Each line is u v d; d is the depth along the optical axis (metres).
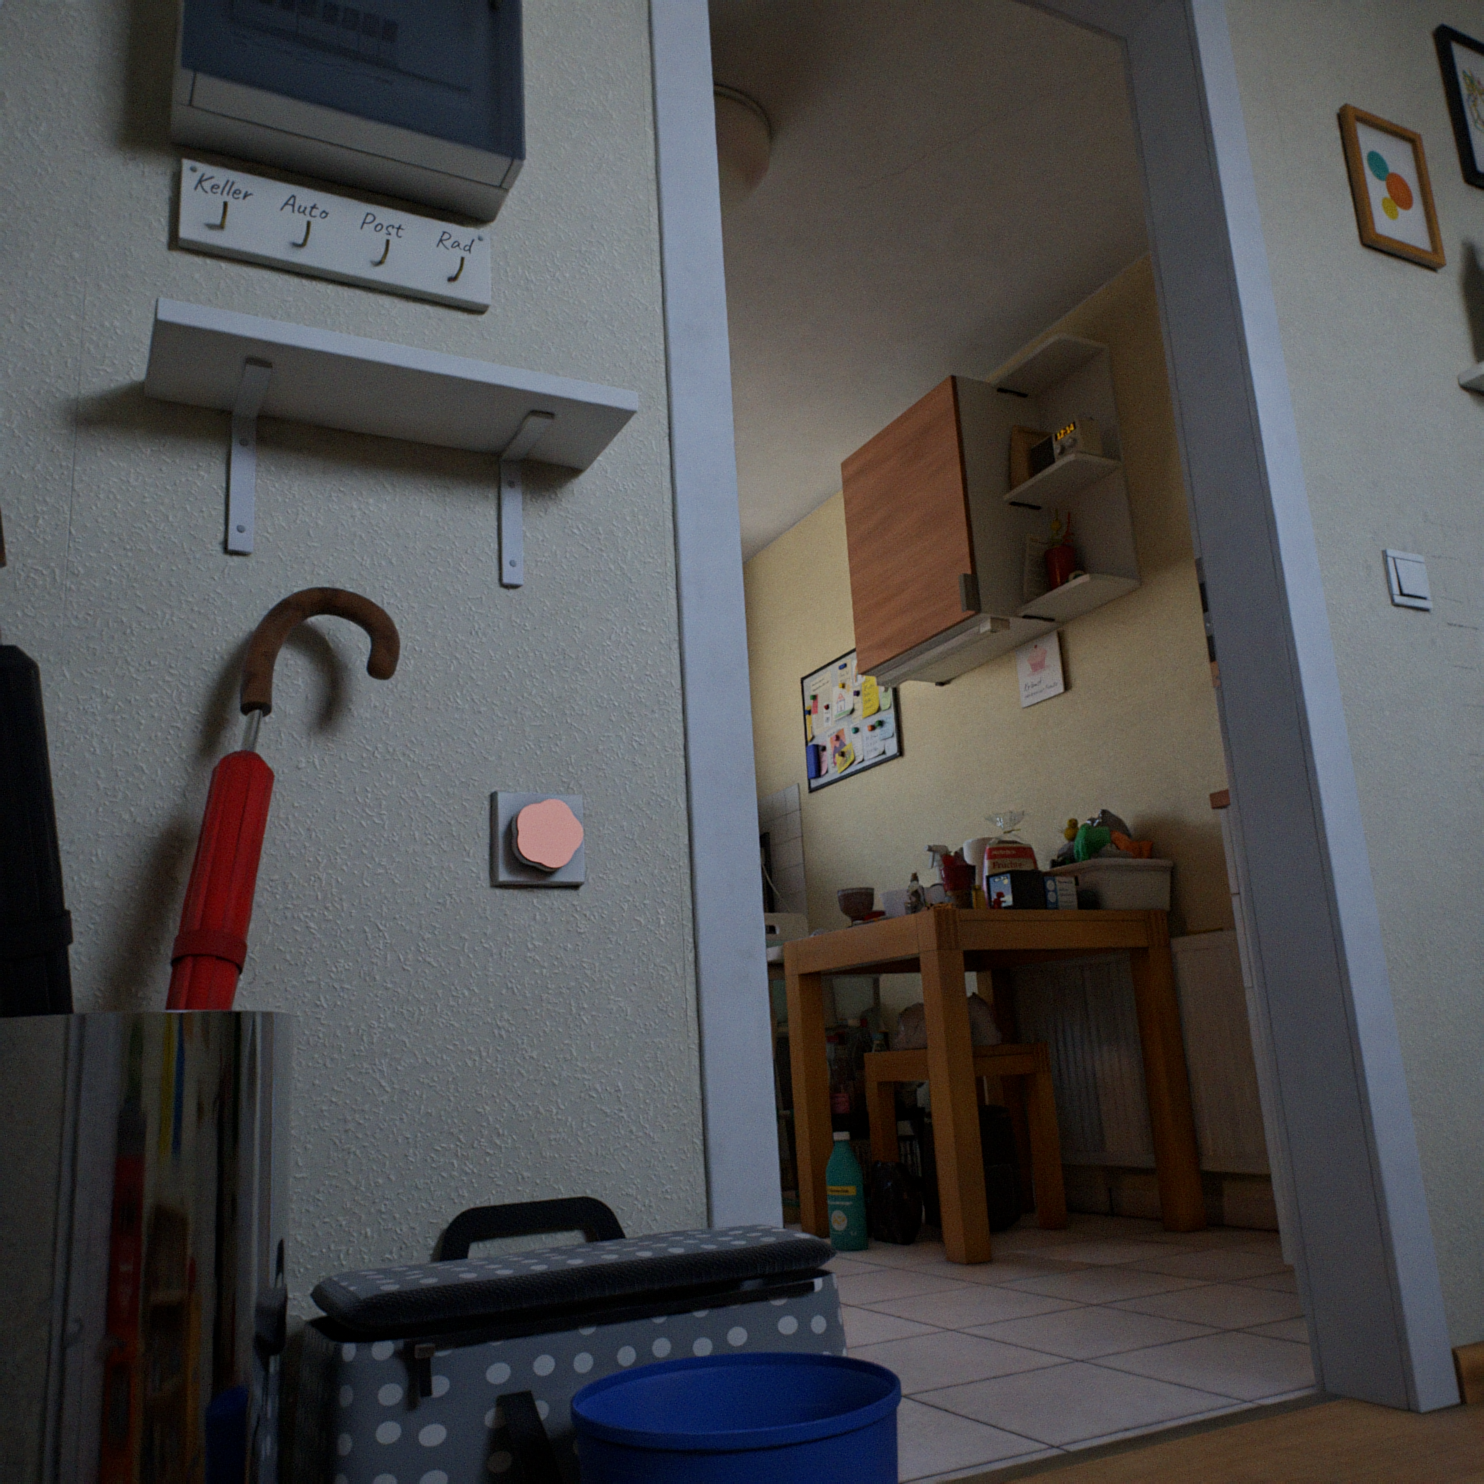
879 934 3.123
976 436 3.747
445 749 1.168
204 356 1.060
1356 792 1.708
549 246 1.341
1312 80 2.067
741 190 2.983
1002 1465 1.411
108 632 1.062
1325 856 1.665
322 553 1.158
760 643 5.385
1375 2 2.211
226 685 1.094
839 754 4.744
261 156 1.203
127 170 1.157
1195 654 3.309
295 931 1.074
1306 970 1.680
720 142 2.858
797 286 3.606
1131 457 3.549
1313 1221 1.650
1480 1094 1.696
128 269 1.137
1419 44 2.246
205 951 0.904
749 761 1.299
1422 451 1.970
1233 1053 3.070
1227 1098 3.078
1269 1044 1.739
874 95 2.909
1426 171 2.120
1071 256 3.542
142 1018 0.745
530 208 1.341
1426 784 1.792
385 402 1.147
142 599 1.079
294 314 1.198
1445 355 2.060
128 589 1.076
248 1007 1.045
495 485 1.251
